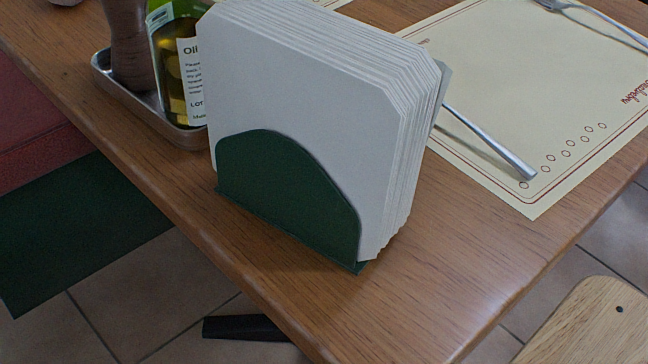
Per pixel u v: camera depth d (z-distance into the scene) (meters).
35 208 1.136
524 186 0.534
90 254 1.313
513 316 1.319
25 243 1.167
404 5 0.749
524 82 0.643
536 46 0.694
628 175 0.551
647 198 1.588
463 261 0.474
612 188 0.537
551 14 0.749
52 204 1.160
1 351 1.212
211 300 1.318
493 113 0.604
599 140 0.582
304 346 0.433
